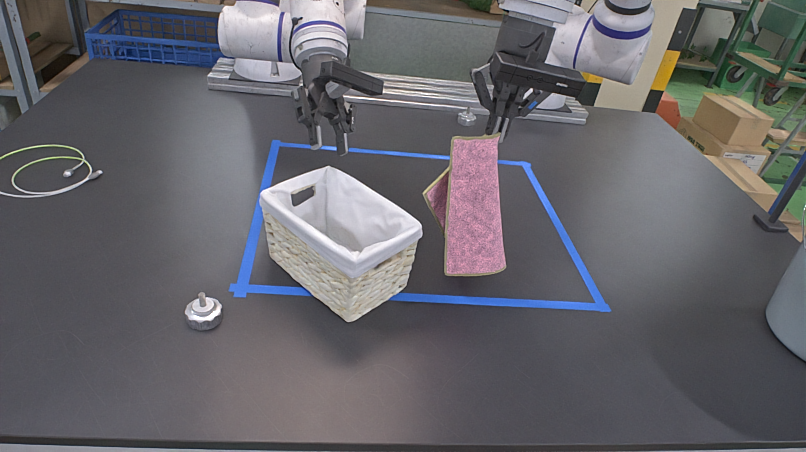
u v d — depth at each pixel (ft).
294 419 2.246
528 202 4.010
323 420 2.261
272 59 3.534
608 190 4.346
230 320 2.655
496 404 2.448
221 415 2.214
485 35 9.868
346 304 2.649
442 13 9.651
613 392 2.594
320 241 2.542
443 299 2.992
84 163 3.653
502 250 2.906
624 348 2.857
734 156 10.039
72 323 2.500
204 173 3.748
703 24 19.153
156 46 8.258
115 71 5.045
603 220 3.940
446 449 2.268
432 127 4.908
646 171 4.750
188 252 3.034
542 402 2.490
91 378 2.270
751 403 2.644
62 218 3.131
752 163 10.195
